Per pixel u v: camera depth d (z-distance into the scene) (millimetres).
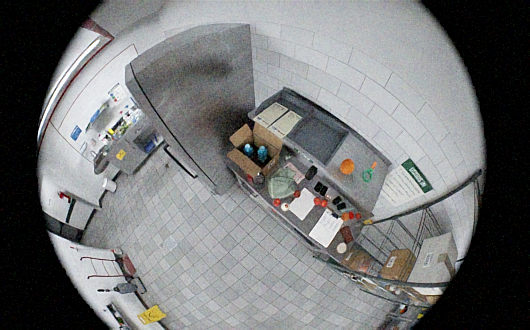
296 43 590
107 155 1515
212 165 1396
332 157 630
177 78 604
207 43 577
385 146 603
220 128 1155
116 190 2139
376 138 628
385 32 235
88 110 1033
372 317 825
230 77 878
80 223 1261
